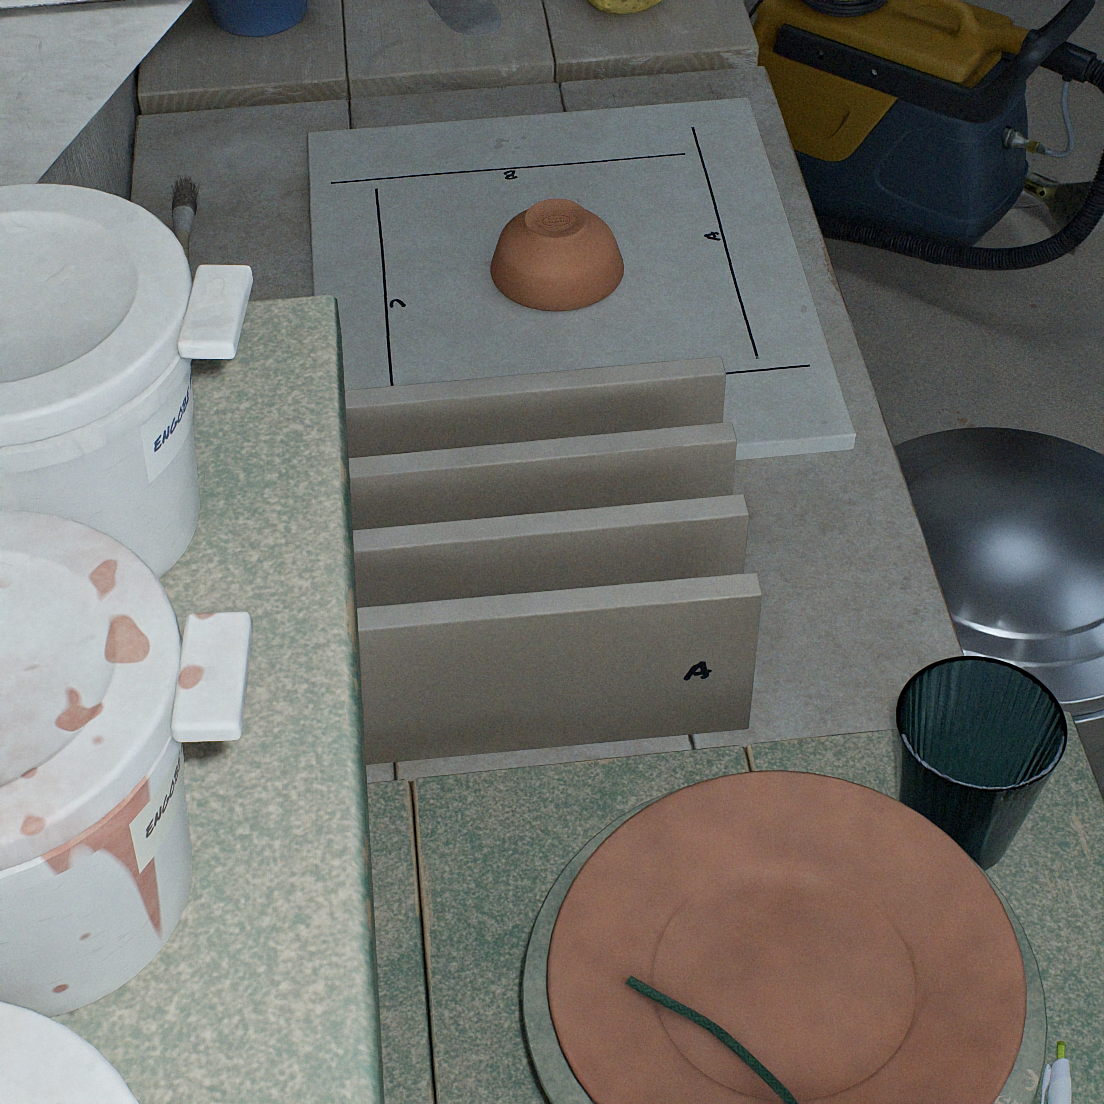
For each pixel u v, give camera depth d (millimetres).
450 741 1143
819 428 1324
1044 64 2533
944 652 1206
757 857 927
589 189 1516
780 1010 873
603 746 1160
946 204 2684
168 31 1713
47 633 504
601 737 1156
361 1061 532
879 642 1212
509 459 1147
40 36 839
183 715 483
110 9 833
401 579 1121
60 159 1274
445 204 1506
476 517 1178
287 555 664
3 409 560
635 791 1076
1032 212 2875
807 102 2723
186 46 1695
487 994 990
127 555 519
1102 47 3176
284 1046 536
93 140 1421
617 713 1140
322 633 640
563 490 1169
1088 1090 948
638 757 1092
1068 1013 977
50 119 871
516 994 990
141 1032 539
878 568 1255
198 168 1571
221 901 569
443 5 1734
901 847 920
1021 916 1017
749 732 1165
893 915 904
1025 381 2619
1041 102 3071
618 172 1531
